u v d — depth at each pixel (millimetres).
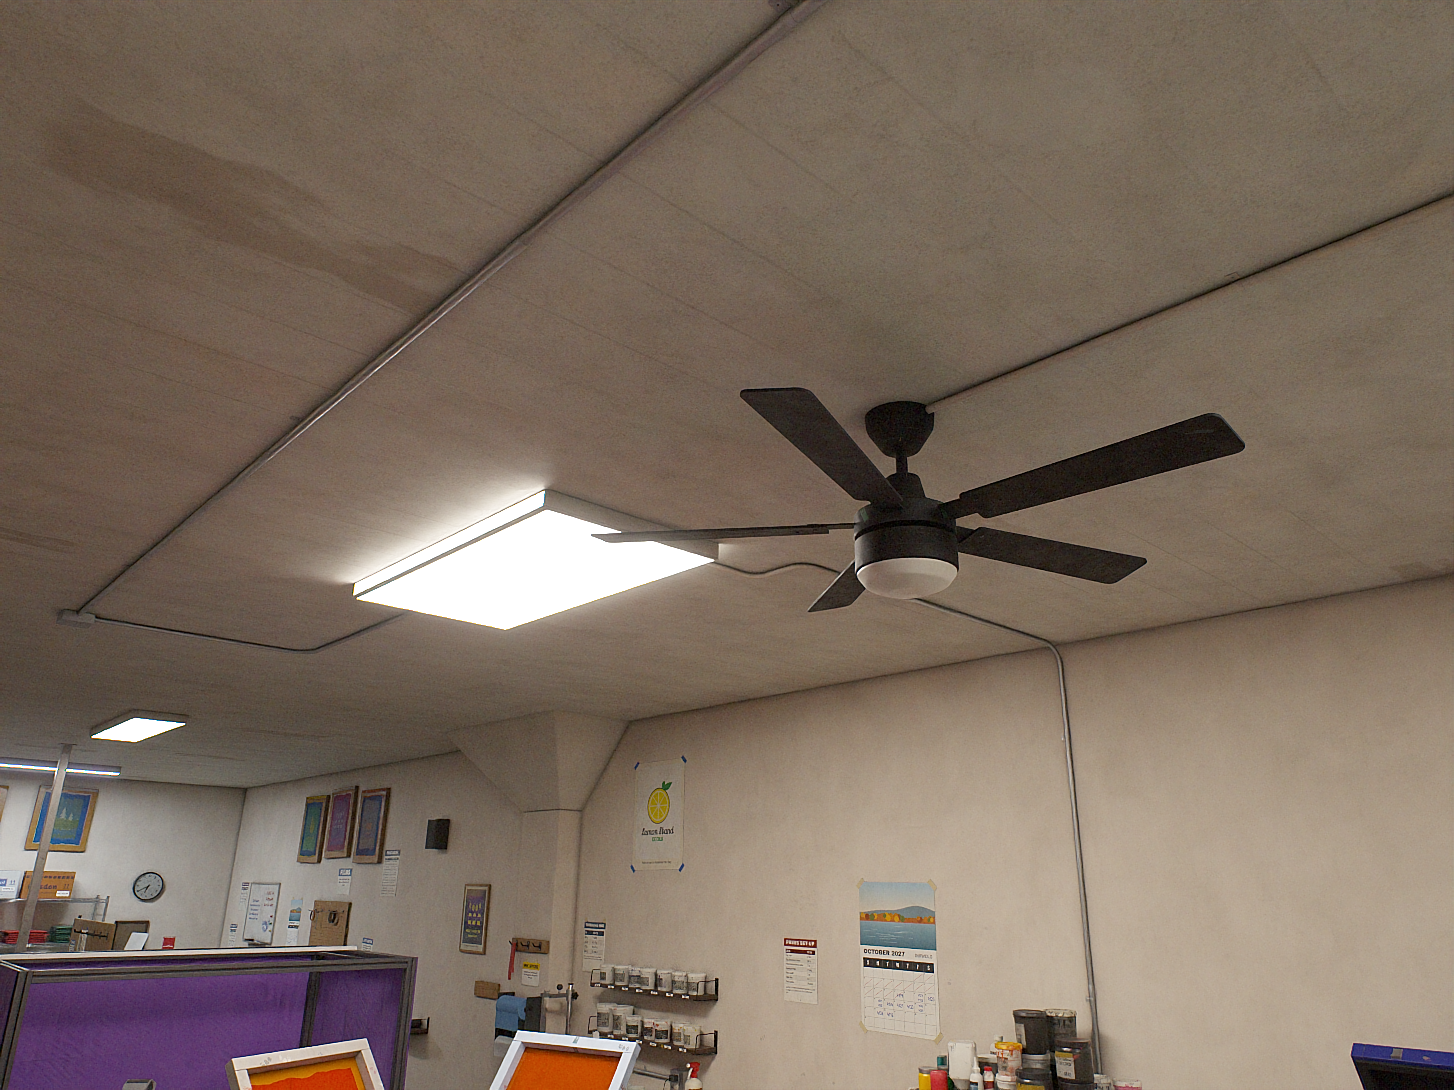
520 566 2992
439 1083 6711
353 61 1221
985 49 1192
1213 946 3375
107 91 1271
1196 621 3683
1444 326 1757
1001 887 4009
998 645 4098
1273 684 3434
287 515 2748
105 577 3339
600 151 1368
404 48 1201
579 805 6213
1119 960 3595
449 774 7629
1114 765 3784
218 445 2310
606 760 6148
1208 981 3360
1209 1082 3283
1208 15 1140
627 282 1665
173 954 4061
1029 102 1272
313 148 1368
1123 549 2930
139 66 1231
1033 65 1214
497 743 6288
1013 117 1297
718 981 5035
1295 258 1567
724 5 1137
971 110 1286
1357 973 3053
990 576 3199
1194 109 1278
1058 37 1173
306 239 1563
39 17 1161
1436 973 2909
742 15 1150
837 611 3626
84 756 8336
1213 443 1637
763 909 4927
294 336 1843
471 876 7038
